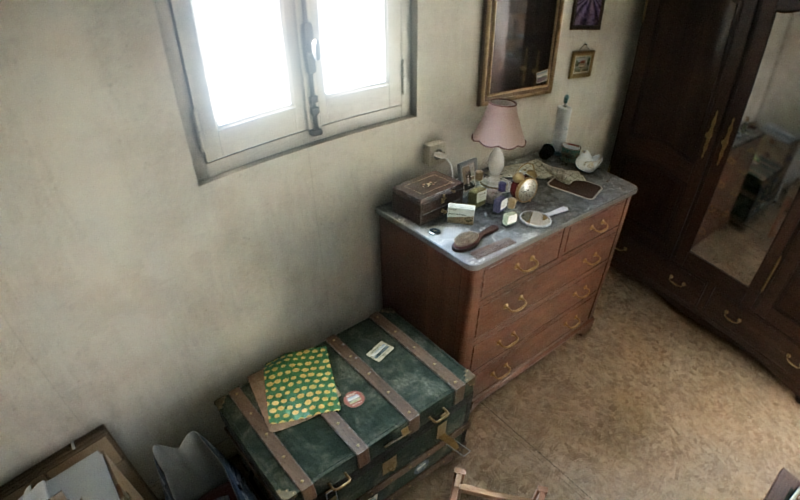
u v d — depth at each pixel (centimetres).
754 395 217.6
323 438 148.1
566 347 240.3
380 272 192.4
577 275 196.8
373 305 202.6
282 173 136.2
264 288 160.4
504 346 185.6
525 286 172.9
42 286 108.6
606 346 240.6
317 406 154.4
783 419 207.0
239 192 131.3
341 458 143.4
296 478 138.2
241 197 132.8
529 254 160.6
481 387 202.7
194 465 173.1
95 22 77.8
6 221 92.4
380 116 146.9
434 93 149.7
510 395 220.8
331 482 144.9
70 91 84.5
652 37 176.1
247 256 147.7
